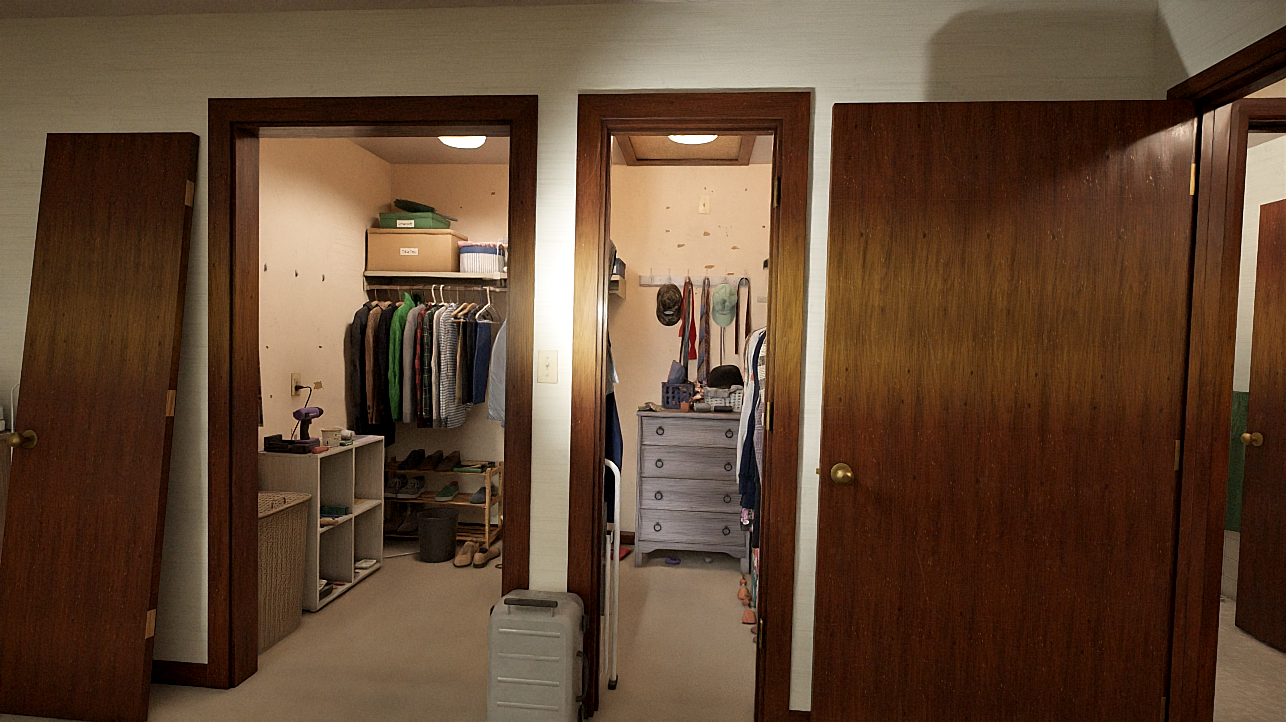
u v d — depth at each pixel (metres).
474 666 2.471
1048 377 1.804
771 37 2.025
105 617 2.079
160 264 2.158
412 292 4.093
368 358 3.579
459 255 3.874
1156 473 1.785
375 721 2.102
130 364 2.140
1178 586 1.821
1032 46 1.952
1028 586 1.828
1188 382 1.800
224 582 2.252
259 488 2.897
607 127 2.107
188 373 2.254
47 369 2.166
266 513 2.481
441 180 4.050
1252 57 1.562
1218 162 1.784
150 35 2.225
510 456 2.138
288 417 3.134
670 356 3.949
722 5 2.036
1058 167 1.782
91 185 2.205
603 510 2.194
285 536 2.803
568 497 2.139
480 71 2.118
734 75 2.040
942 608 1.853
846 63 2.006
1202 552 1.822
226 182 2.201
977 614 1.844
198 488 2.266
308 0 2.098
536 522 2.152
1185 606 1.821
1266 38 1.519
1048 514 1.816
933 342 1.830
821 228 2.031
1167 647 1.840
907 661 1.868
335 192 3.475
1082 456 1.802
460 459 4.101
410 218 3.761
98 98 2.251
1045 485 1.814
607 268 2.137
